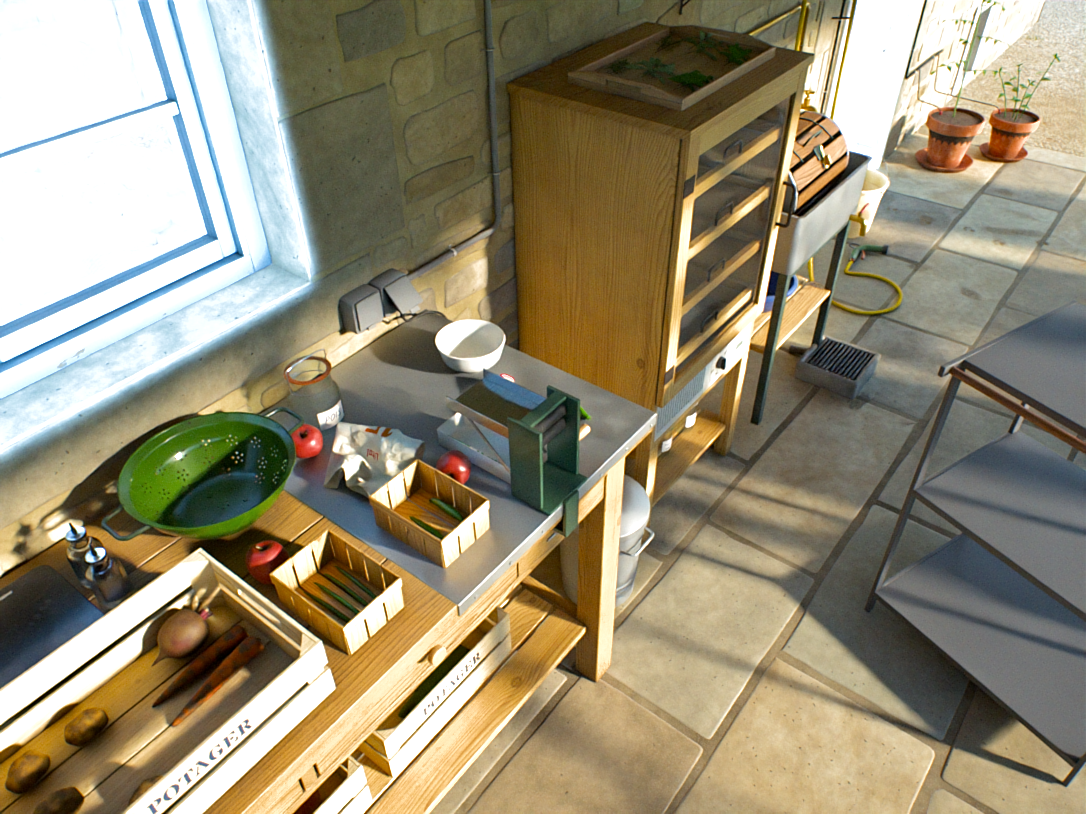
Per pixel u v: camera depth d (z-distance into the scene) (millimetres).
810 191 2609
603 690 2217
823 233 2717
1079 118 5175
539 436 1395
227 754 1159
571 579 2369
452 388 1787
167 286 1610
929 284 3740
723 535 2627
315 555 1388
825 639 2330
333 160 1635
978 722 2139
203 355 1570
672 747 2094
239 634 1276
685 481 2810
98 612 1332
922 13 4204
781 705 2180
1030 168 4639
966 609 2282
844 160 2758
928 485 2085
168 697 1223
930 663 2270
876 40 4307
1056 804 1982
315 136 1579
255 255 1714
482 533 1468
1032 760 2063
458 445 1603
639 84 1819
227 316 1613
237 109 1550
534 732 2130
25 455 1370
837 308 3601
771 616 2392
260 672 1256
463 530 1408
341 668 1270
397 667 1281
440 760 1844
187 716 1199
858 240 4051
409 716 1761
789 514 2691
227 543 1463
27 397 1427
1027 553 1917
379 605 1292
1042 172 4598
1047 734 2007
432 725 1865
